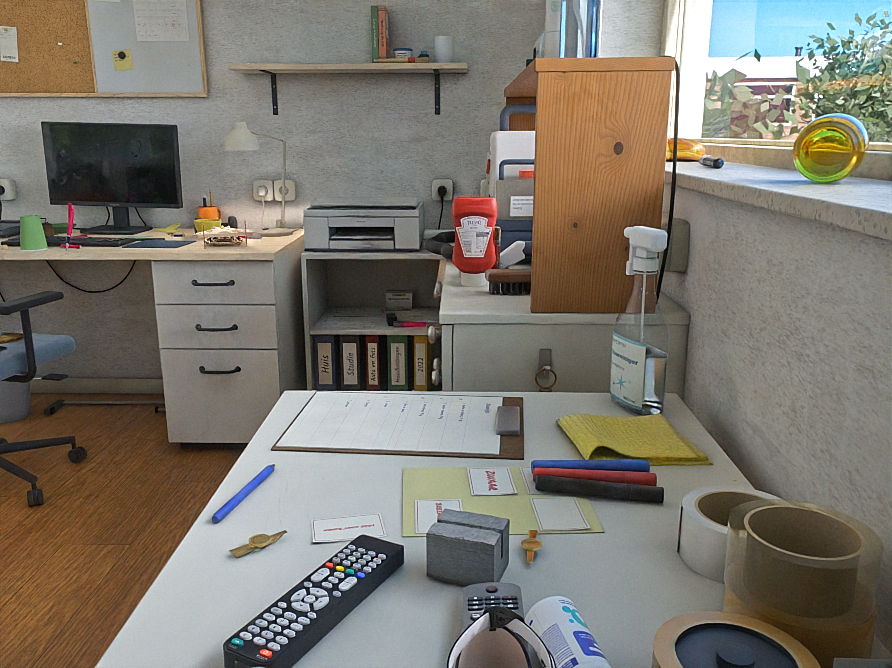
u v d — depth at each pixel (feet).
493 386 4.263
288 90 10.398
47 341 8.443
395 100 10.388
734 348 3.458
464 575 2.225
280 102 10.440
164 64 10.327
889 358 2.215
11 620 6.204
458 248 4.824
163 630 2.059
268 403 9.154
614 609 2.139
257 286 8.801
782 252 2.949
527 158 5.849
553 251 4.059
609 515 2.658
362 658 1.944
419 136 10.495
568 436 3.268
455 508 2.696
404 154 10.561
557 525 2.579
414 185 10.662
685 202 4.227
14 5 10.202
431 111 10.409
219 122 10.531
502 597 2.072
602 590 2.227
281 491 2.843
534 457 3.130
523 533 2.533
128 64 10.338
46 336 8.649
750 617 1.827
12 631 6.068
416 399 3.769
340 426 3.428
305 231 9.500
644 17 6.963
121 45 10.284
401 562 2.328
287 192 10.653
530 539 2.447
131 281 11.126
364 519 2.631
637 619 2.096
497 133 5.825
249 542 2.436
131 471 8.884
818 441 2.648
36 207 10.900
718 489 2.495
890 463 2.209
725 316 3.578
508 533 2.308
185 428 9.265
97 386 11.493
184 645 1.998
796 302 2.824
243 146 9.386
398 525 2.595
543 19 10.079
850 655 1.823
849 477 2.439
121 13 10.184
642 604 2.162
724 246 3.597
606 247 4.045
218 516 2.607
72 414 10.684
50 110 10.561
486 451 3.155
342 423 3.463
